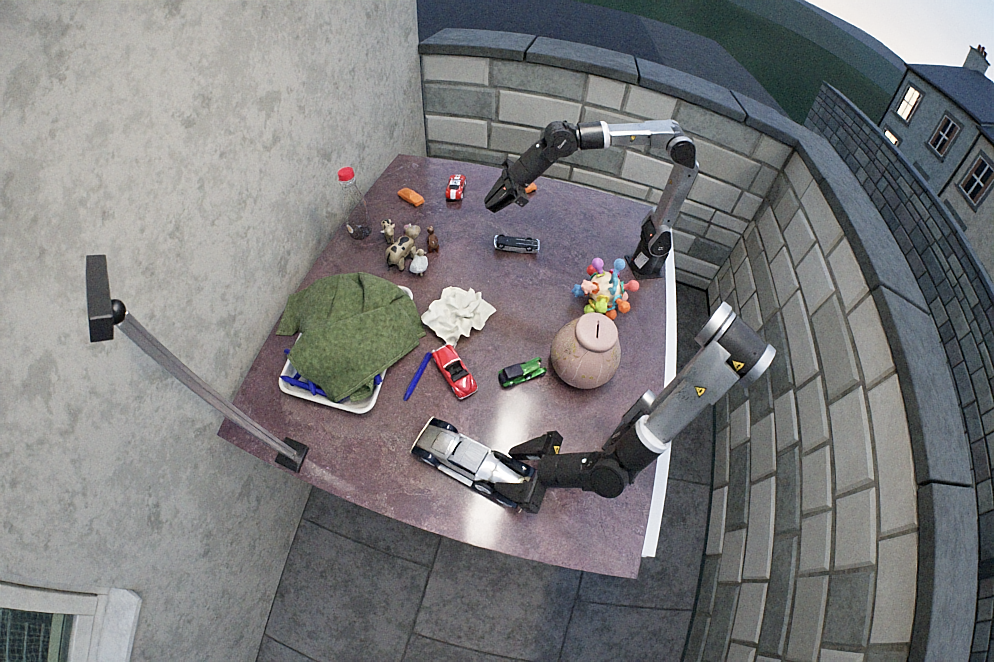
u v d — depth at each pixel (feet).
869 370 2.296
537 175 2.389
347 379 2.450
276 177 2.840
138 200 1.562
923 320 2.011
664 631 3.834
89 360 1.435
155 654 1.731
